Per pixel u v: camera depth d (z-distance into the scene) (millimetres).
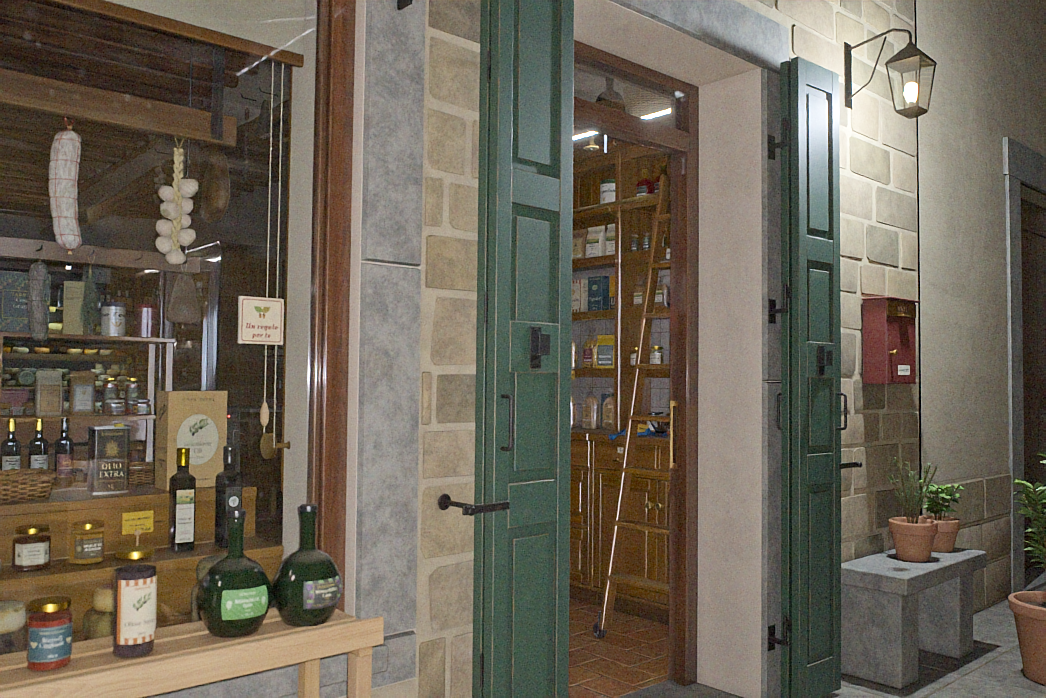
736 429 3236
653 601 4128
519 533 2181
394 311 2086
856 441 3593
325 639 1563
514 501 2157
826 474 3170
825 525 3165
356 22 2102
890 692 3227
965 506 4294
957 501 3695
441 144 2197
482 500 2138
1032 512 3362
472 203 2260
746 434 3202
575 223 5151
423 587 2136
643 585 3717
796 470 3070
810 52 3413
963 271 4365
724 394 3282
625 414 4620
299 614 1635
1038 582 4948
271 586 1631
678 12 2851
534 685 2198
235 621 1559
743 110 3259
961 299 4339
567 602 2282
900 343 3640
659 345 4727
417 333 2129
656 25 2834
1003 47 4826
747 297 3219
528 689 2183
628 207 4590
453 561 2199
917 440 3990
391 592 2062
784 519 3107
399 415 2088
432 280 2167
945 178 4244
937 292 4149
